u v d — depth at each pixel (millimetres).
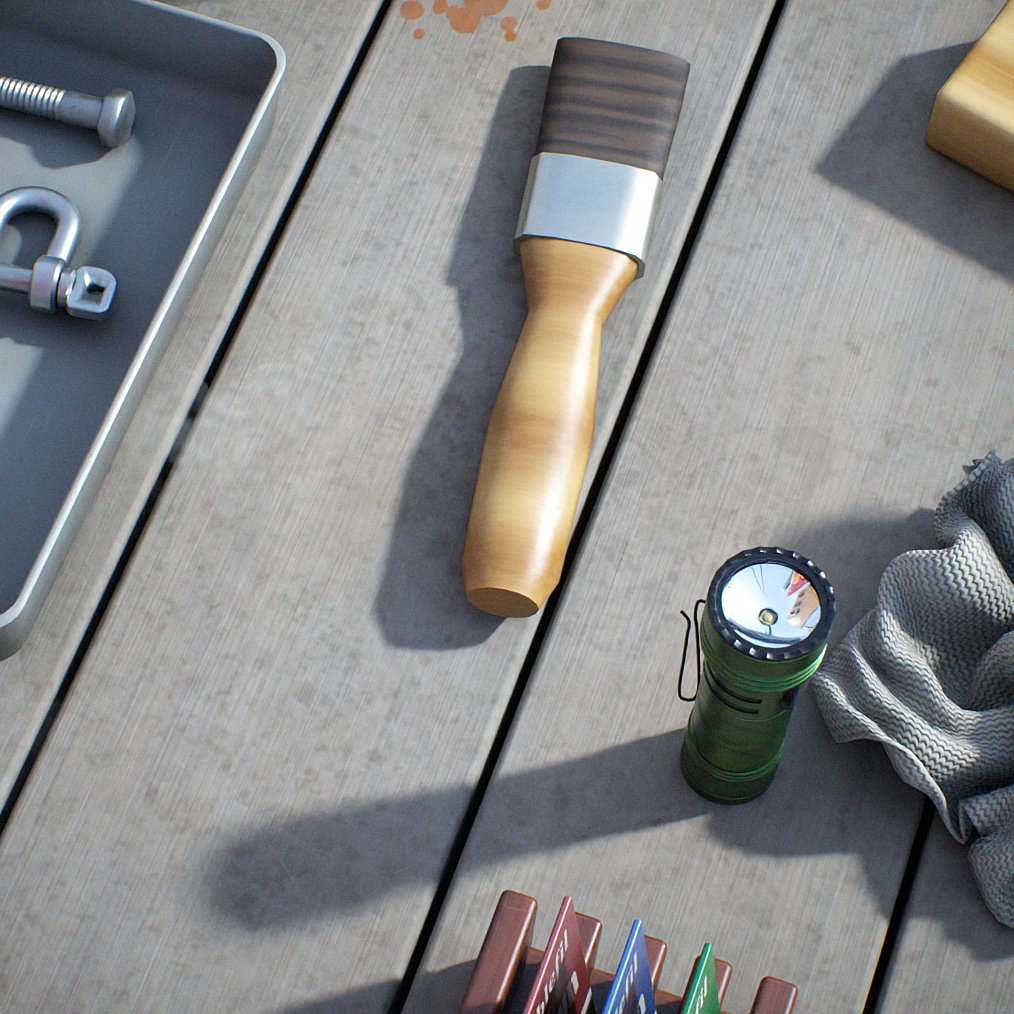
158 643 829
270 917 790
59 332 876
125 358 872
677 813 813
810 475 869
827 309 899
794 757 823
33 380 867
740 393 882
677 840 809
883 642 819
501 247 903
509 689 830
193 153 911
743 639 732
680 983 788
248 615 835
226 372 875
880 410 882
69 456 855
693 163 923
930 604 824
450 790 812
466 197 912
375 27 956
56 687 824
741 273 904
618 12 952
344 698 824
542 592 825
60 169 905
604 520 858
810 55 948
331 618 836
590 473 866
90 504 841
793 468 870
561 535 833
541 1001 688
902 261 910
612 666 834
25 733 814
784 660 730
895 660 815
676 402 879
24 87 906
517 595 822
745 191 920
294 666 828
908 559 822
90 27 915
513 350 885
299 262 896
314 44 939
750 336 893
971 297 904
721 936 795
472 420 872
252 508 853
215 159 910
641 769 819
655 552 854
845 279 905
